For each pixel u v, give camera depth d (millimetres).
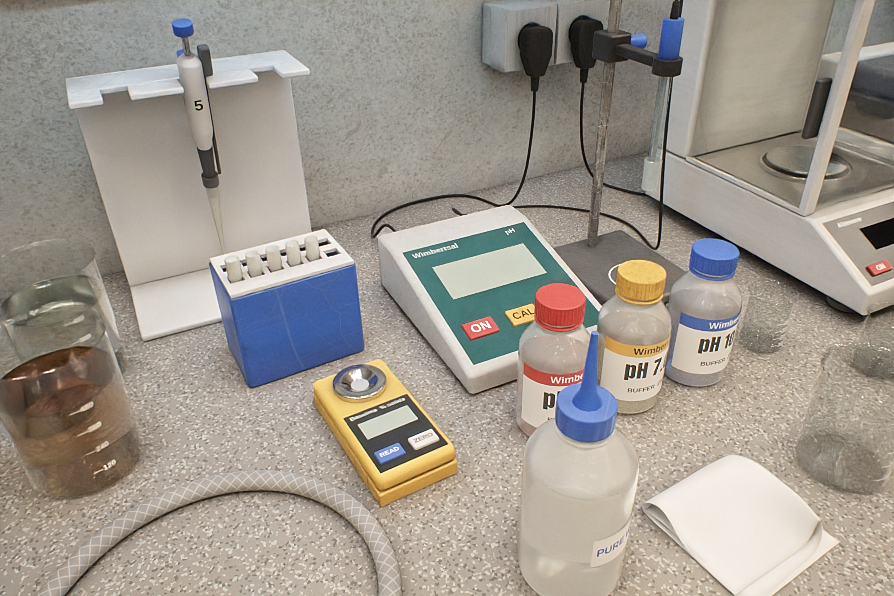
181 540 526
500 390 661
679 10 676
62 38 724
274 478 556
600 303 767
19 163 762
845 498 545
